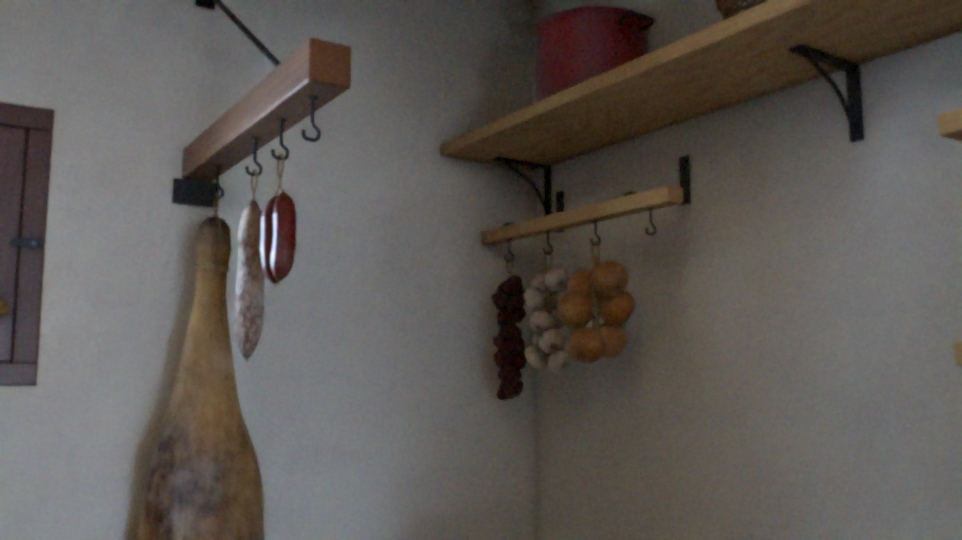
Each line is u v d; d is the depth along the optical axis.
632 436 1.732
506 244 2.018
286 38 1.743
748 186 1.524
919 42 1.252
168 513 1.325
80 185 1.485
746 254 1.518
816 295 1.390
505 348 1.856
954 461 1.181
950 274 1.205
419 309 1.860
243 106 1.275
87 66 1.512
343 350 1.745
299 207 1.722
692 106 1.567
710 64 1.349
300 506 1.657
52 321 1.437
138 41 1.569
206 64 1.640
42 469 1.404
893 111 1.296
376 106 1.851
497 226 2.008
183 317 1.565
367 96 1.840
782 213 1.458
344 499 1.712
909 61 1.278
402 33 1.910
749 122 1.532
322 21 1.796
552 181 2.020
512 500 1.951
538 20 2.113
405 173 1.876
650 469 1.683
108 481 1.461
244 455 1.423
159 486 1.332
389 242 1.834
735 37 1.238
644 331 1.724
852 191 1.347
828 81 1.315
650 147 1.745
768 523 1.438
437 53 1.960
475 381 1.926
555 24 1.617
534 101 2.104
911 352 1.246
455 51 1.990
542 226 1.771
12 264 1.411
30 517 1.386
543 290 1.772
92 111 1.509
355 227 1.791
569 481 1.891
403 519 1.784
